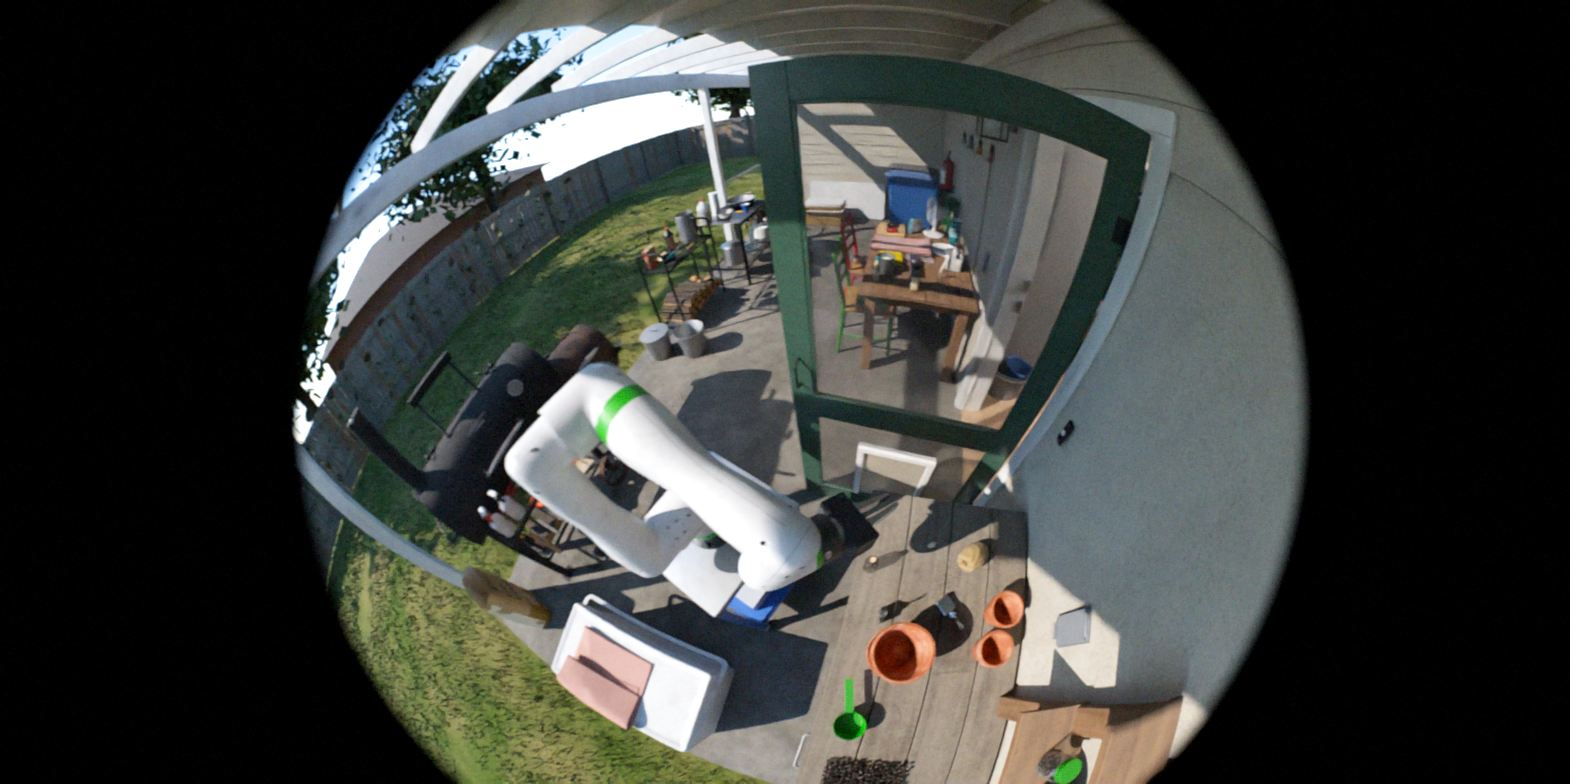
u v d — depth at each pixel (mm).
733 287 3694
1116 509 498
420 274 3501
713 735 1155
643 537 685
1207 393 262
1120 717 188
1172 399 364
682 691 1031
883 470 2112
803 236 825
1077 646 457
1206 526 222
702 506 476
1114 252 508
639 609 1620
